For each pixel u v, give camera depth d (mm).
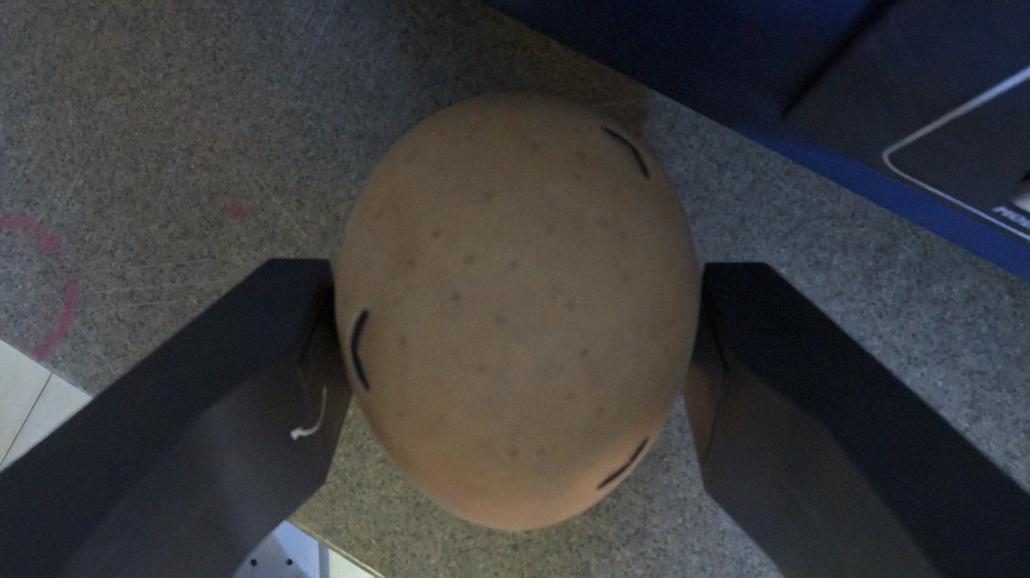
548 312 73
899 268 164
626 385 77
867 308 165
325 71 182
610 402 76
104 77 188
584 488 81
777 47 102
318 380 93
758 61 109
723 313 87
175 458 72
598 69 174
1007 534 61
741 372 80
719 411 88
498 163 79
